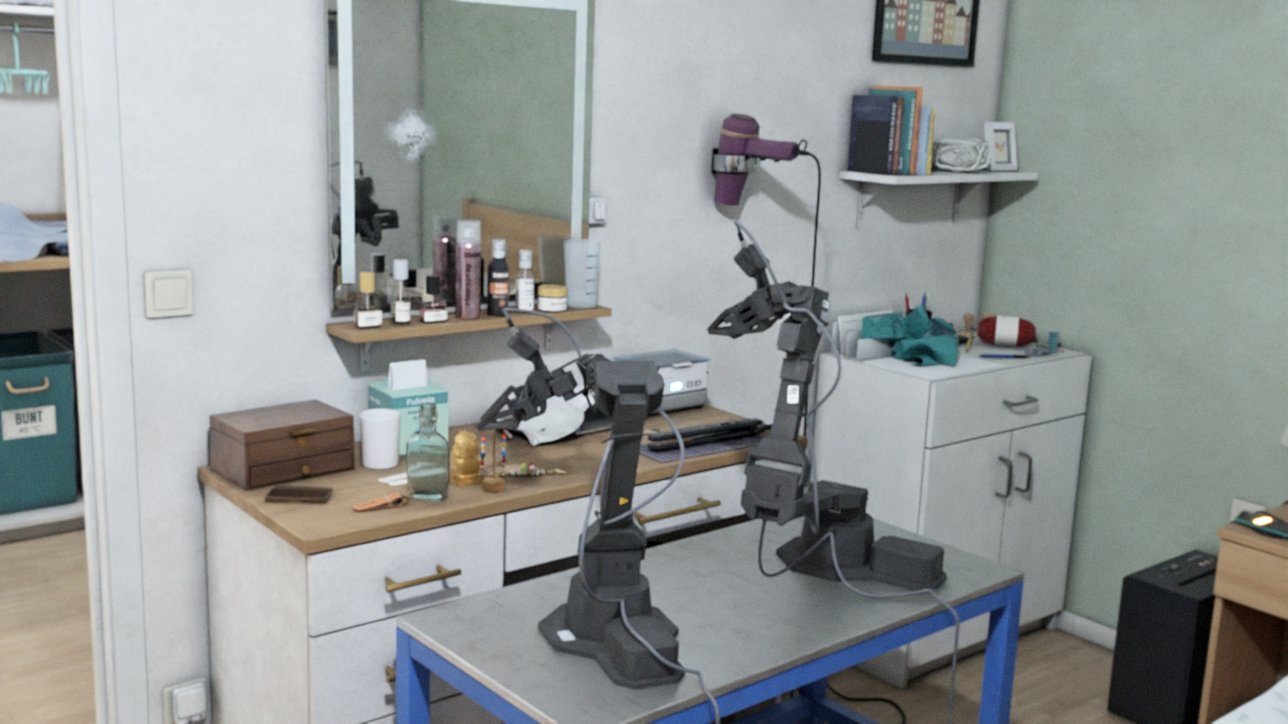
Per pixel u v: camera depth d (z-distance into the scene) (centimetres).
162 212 222.2
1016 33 355.7
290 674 211.6
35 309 446.3
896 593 220.0
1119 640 311.5
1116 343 341.9
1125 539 346.1
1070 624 361.0
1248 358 314.8
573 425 258.2
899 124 317.5
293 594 207.1
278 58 229.9
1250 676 303.4
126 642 233.0
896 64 332.5
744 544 240.5
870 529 230.0
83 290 222.1
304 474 227.7
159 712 239.4
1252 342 313.6
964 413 314.3
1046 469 342.1
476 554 220.3
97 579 233.2
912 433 311.9
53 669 317.8
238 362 236.0
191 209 225.2
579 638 195.4
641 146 285.2
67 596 360.9
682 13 285.3
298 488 220.3
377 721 214.1
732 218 306.6
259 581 218.1
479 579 221.7
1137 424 339.7
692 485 249.7
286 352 241.5
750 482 206.0
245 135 228.7
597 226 281.7
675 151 291.6
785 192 316.1
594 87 274.2
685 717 180.5
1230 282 316.3
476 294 253.8
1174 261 326.9
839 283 334.9
